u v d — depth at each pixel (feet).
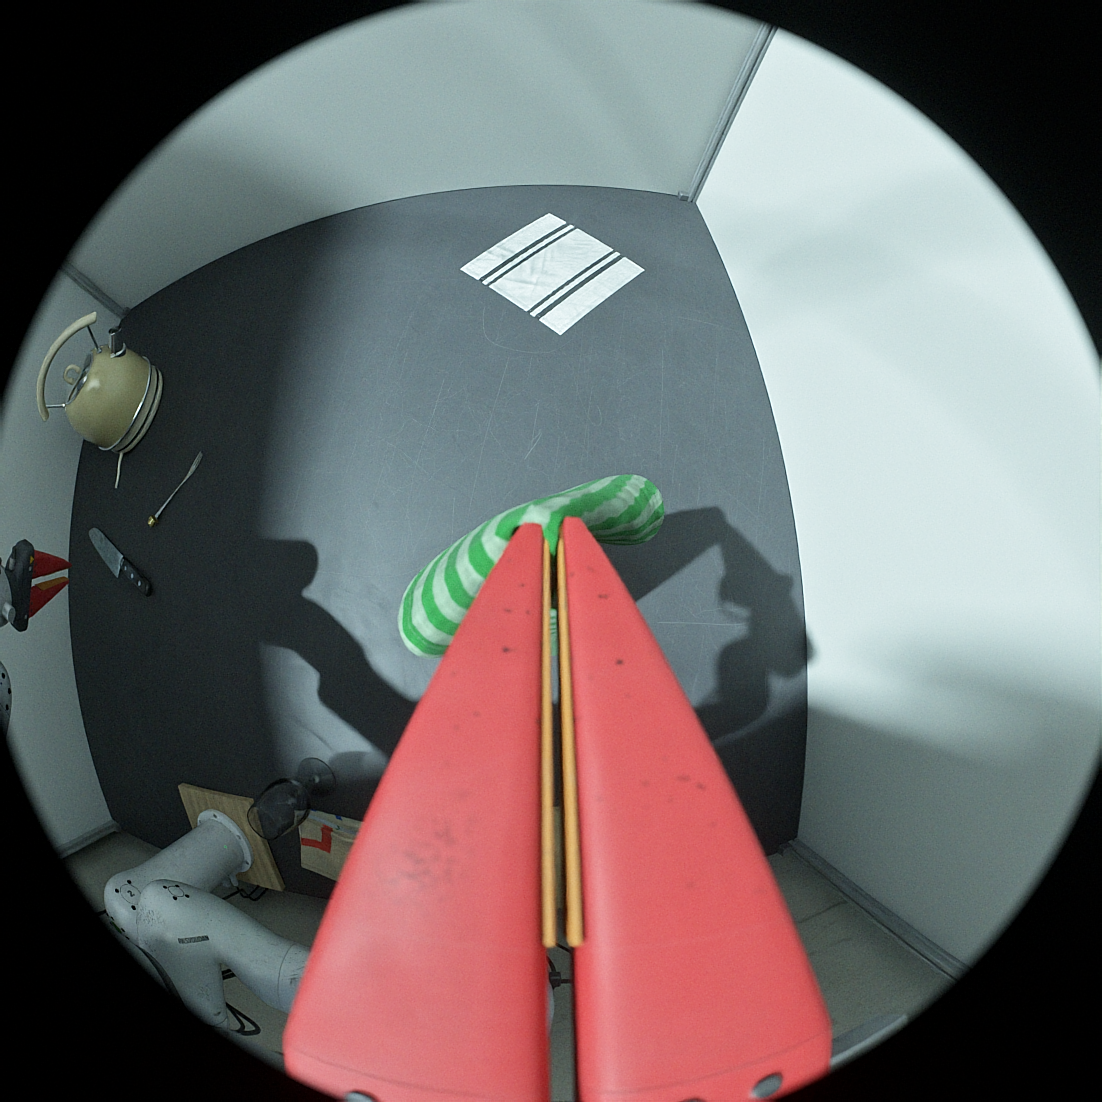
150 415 1.552
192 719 1.503
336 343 1.733
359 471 1.693
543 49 0.850
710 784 0.169
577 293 1.850
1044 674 0.513
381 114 1.125
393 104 1.077
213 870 1.091
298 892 1.461
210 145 0.767
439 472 1.721
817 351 1.428
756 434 1.862
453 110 1.225
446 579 0.391
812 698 1.729
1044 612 0.536
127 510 1.546
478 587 0.372
